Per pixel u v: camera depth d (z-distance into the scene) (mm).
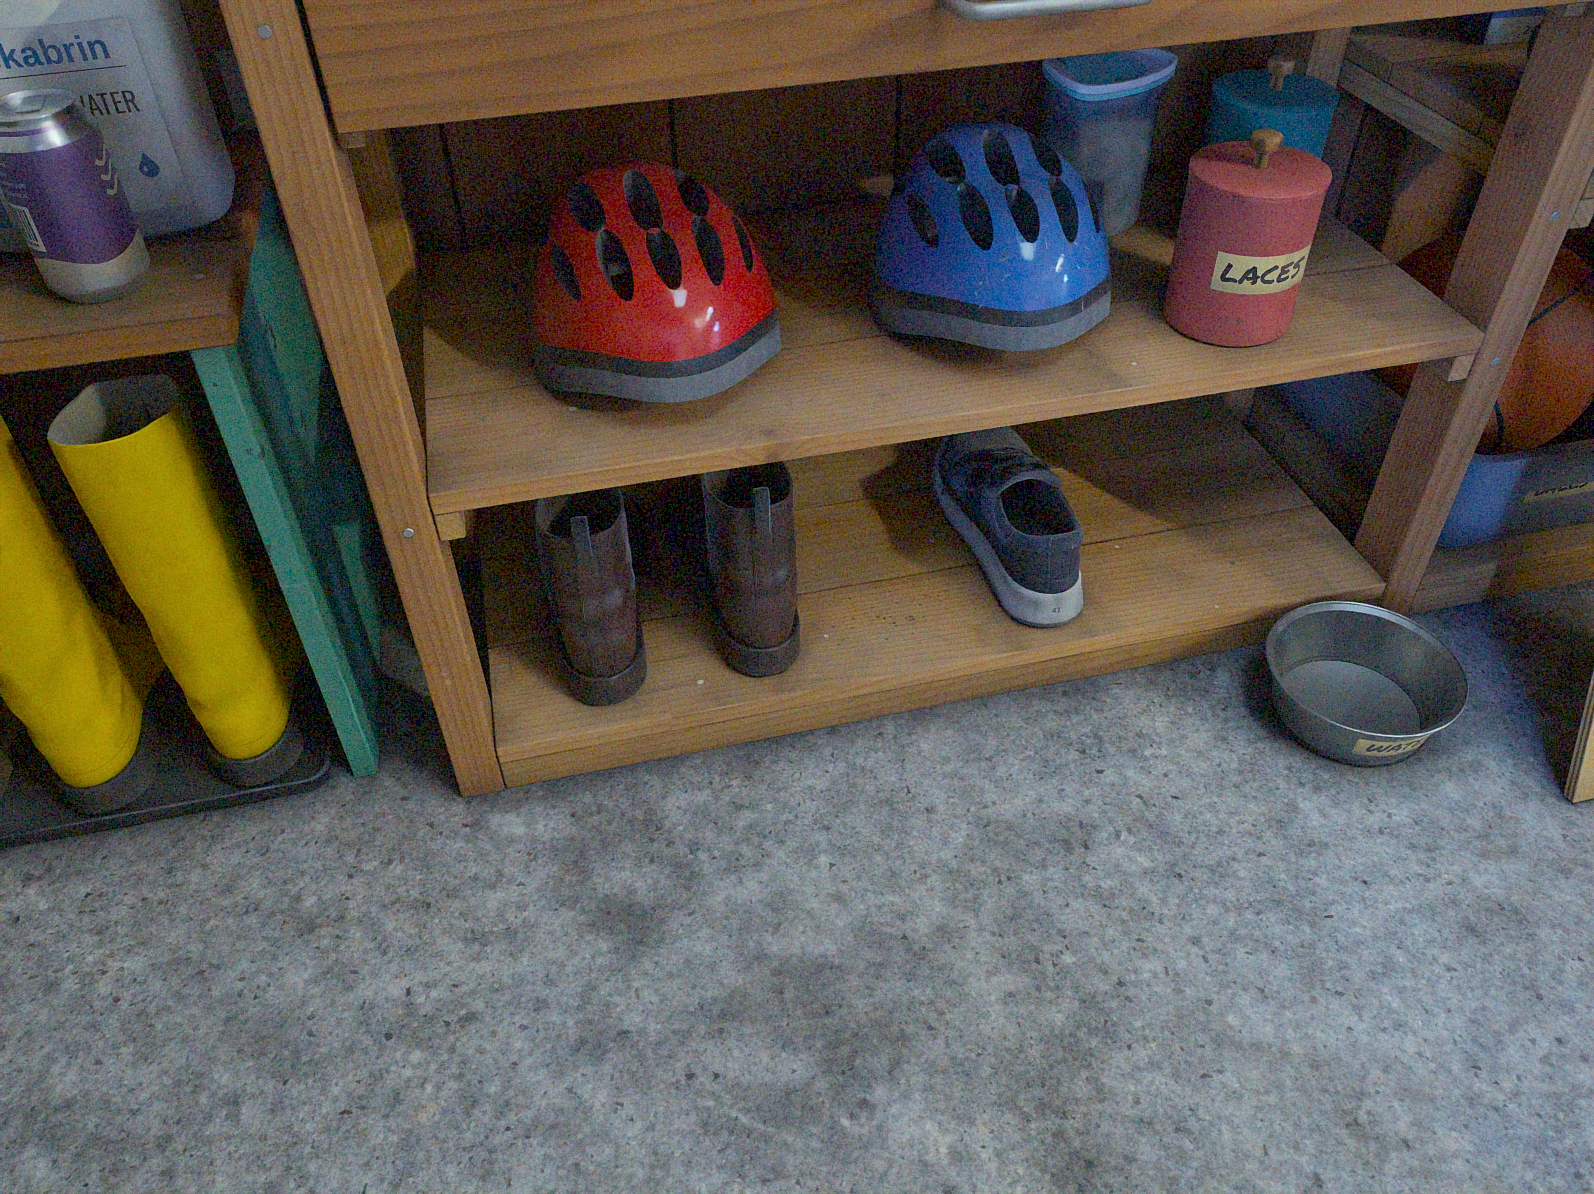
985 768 1122
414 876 1046
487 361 1030
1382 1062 908
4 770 1120
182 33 865
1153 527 1287
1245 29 812
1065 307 962
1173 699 1181
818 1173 856
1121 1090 896
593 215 1037
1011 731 1154
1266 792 1095
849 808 1091
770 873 1042
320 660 1030
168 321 809
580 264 924
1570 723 1149
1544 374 1192
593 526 1161
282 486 944
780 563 1066
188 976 980
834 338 1047
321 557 1042
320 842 1075
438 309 1098
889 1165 859
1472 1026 927
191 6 1010
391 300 1139
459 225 1178
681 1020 943
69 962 991
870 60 768
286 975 979
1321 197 955
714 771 1125
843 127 1203
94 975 982
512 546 1284
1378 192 1396
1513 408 1211
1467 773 1107
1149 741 1142
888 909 1013
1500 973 960
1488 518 1228
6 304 827
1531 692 1178
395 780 1125
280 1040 938
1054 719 1165
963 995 954
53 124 754
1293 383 1424
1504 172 987
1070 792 1100
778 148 1202
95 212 788
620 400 982
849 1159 863
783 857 1054
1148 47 805
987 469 1236
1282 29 818
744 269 944
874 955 982
